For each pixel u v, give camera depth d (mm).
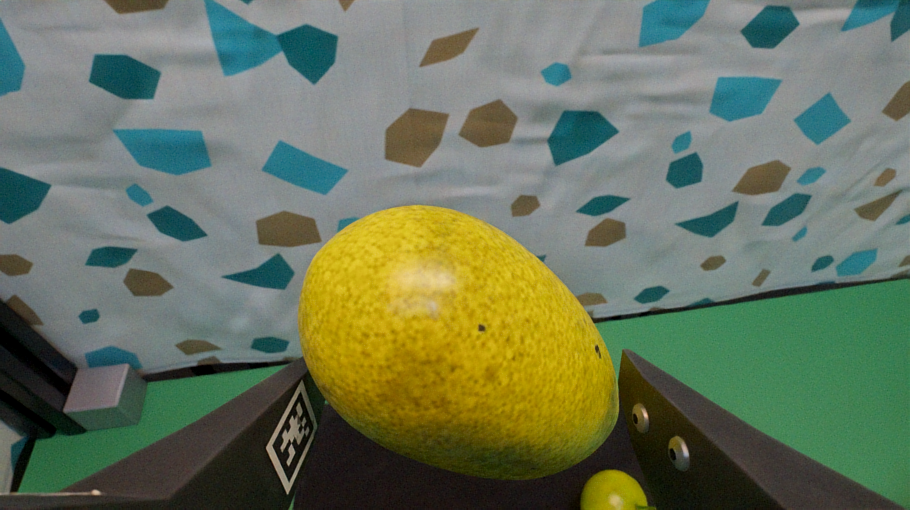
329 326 90
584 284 424
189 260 333
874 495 68
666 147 322
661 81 285
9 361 324
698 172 343
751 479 73
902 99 326
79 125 253
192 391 417
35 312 344
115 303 358
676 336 451
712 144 326
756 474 73
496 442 97
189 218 305
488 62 262
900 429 392
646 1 250
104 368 390
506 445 98
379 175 305
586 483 341
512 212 348
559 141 309
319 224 325
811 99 309
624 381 119
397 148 293
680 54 274
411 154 298
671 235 390
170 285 352
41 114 247
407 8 236
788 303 474
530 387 95
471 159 308
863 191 392
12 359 326
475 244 96
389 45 247
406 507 358
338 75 253
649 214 368
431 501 360
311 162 289
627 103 294
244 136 269
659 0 250
